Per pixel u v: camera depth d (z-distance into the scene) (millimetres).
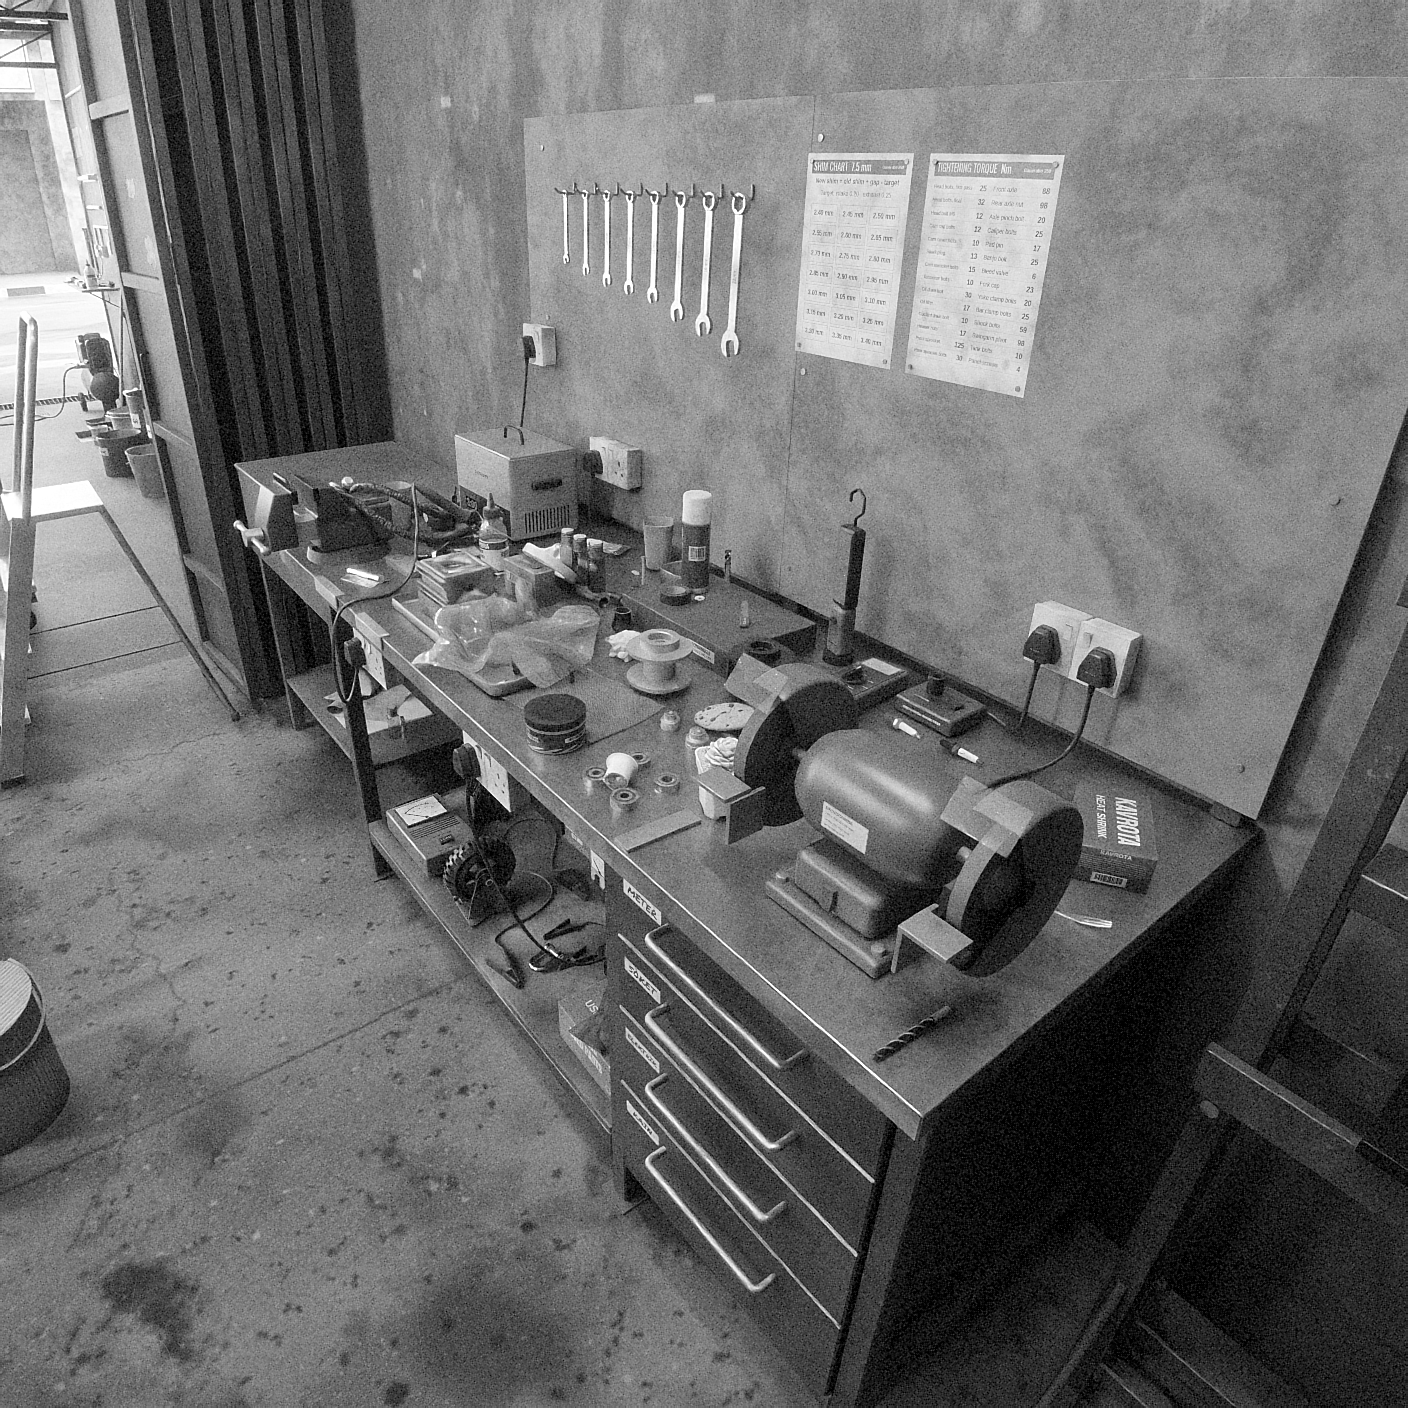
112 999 2004
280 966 2120
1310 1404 1352
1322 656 1075
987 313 1247
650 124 1657
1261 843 1198
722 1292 1512
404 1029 1977
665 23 1610
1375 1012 1134
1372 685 1039
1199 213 1001
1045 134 1110
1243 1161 1345
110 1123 1731
